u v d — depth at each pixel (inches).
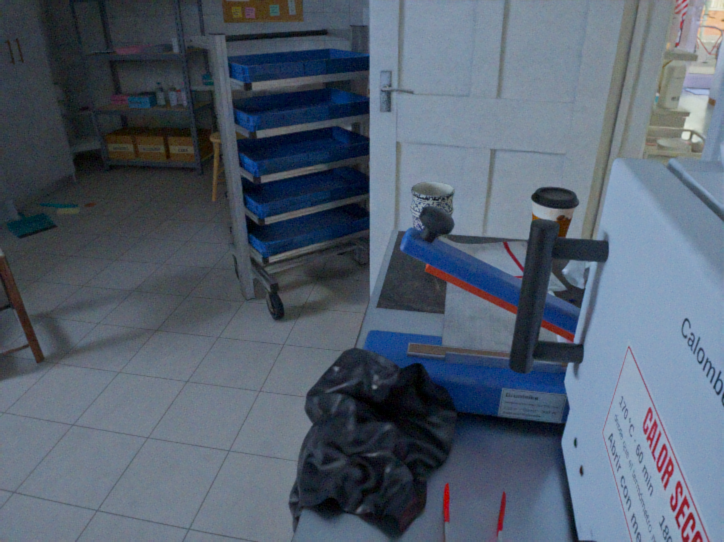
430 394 22.78
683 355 10.19
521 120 72.59
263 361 84.43
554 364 22.96
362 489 20.32
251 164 84.36
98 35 169.24
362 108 89.93
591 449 15.73
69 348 87.57
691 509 9.16
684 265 10.49
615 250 15.11
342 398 23.12
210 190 156.09
